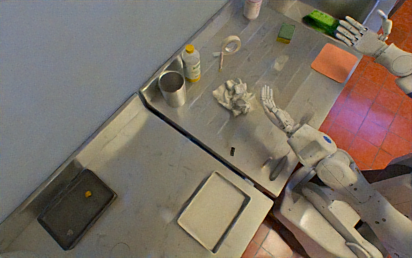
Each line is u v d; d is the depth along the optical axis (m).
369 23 1.064
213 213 0.734
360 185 0.586
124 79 0.739
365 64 2.072
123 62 0.690
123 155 0.824
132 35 0.657
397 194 0.698
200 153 0.821
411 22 2.271
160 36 0.765
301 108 0.887
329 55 0.987
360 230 1.159
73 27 0.498
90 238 0.715
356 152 1.737
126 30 0.627
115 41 0.618
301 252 1.381
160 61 0.849
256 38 1.039
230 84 0.911
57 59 0.510
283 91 0.921
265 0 1.141
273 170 0.778
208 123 0.867
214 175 0.784
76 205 0.752
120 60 0.675
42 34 0.454
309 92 0.917
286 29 1.015
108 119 0.784
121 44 0.642
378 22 1.066
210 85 0.940
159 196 0.763
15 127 0.521
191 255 0.691
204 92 0.927
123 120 0.837
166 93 0.797
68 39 0.505
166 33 0.782
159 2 0.670
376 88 1.966
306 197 1.244
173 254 0.693
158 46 0.787
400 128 1.811
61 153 0.695
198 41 0.962
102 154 0.827
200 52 1.012
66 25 0.483
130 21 0.621
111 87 0.710
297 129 0.656
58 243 0.684
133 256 0.692
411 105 1.893
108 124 0.777
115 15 0.570
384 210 0.575
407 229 0.562
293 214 1.216
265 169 0.793
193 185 0.776
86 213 0.742
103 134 0.785
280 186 0.769
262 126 0.860
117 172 0.799
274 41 1.027
